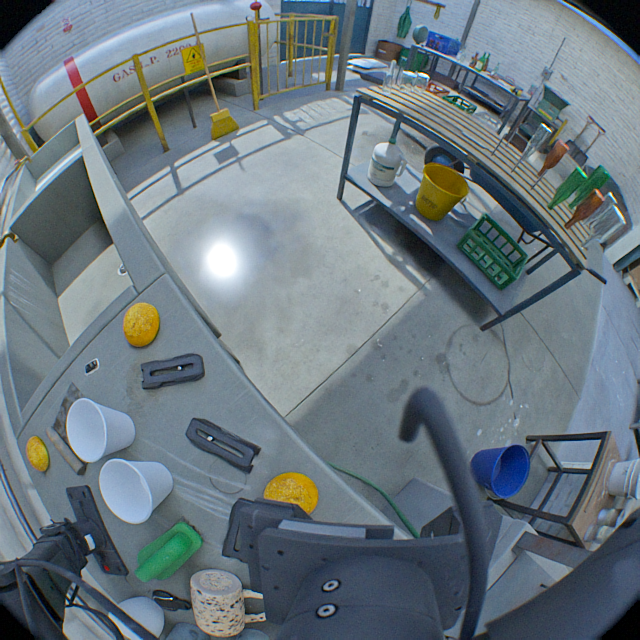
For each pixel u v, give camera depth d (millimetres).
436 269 1437
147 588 222
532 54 1359
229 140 1759
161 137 1550
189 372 353
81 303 741
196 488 310
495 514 89
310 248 1417
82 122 710
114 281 779
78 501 248
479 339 1311
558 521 503
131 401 342
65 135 779
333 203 1545
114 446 262
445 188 1231
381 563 72
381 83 2410
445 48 1465
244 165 1639
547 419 1171
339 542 84
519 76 1956
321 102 2092
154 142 1777
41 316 567
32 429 287
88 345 363
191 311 400
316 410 1143
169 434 333
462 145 727
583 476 763
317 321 1280
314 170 1649
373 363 1230
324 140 1801
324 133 1844
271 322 1263
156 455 319
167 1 735
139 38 775
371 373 1214
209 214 1466
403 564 72
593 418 1176
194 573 255
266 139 1772
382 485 1043
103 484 219
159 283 411
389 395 1185
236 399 360
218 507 304
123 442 287
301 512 132
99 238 841
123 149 1699
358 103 898
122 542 252
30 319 493
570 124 1891
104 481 223
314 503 299
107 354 362
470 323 1339
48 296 666
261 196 1533
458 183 1145
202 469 321
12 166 546
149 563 193
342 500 322
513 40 1372
